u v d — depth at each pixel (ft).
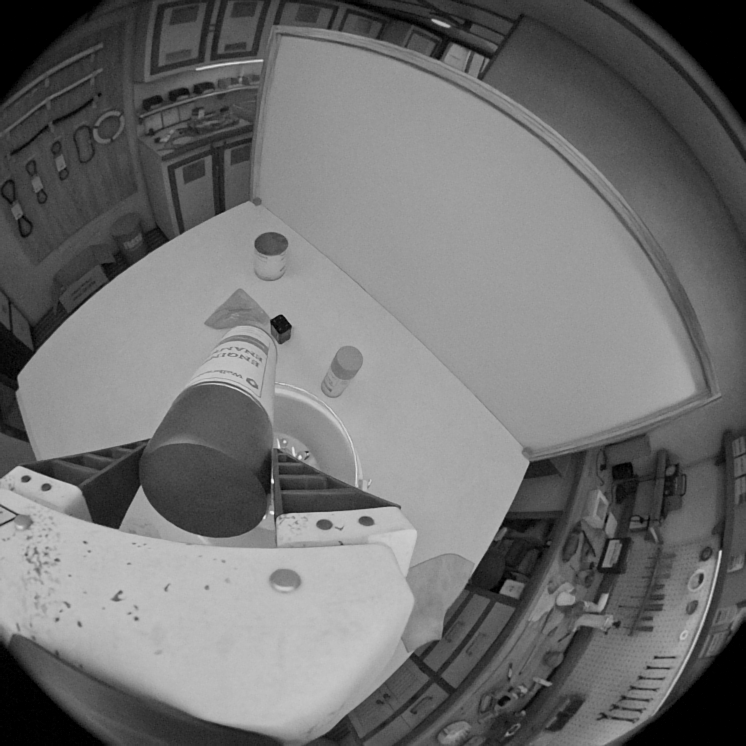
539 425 2.668
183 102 3.103
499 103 1.019
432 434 2.744
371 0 2.214
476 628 2.553
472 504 2.578
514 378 2.547
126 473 0.262
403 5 2.123
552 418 2.481
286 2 1.794
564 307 1.758
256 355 0.660
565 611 2.260
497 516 2.604
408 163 1.806
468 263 2.116
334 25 2.984
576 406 2.179
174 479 0.307
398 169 1.895
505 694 1.566
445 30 3.390
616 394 1.780
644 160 1.224
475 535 2.452
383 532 0.218
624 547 2.472
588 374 1.911
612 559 2.522
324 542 0.201
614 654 1.211
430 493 2.499
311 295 2.926
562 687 1.362
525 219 1.555
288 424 2.038
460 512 2.508
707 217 0.924
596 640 1.715
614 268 1.290
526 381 2.461
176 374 2.179
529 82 1.489
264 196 3.115
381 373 2.827
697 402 1.073
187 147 3.414
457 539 2.386
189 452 0.300
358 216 2.498
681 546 1.586
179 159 3.567
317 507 0.288
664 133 0.788
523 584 2.649
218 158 4.310
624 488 3.315
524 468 2.946
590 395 1.999
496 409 2.997
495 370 2.659
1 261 1.738
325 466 2.089
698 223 1.078
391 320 3.121
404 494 2.424
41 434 1.397
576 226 1.326
